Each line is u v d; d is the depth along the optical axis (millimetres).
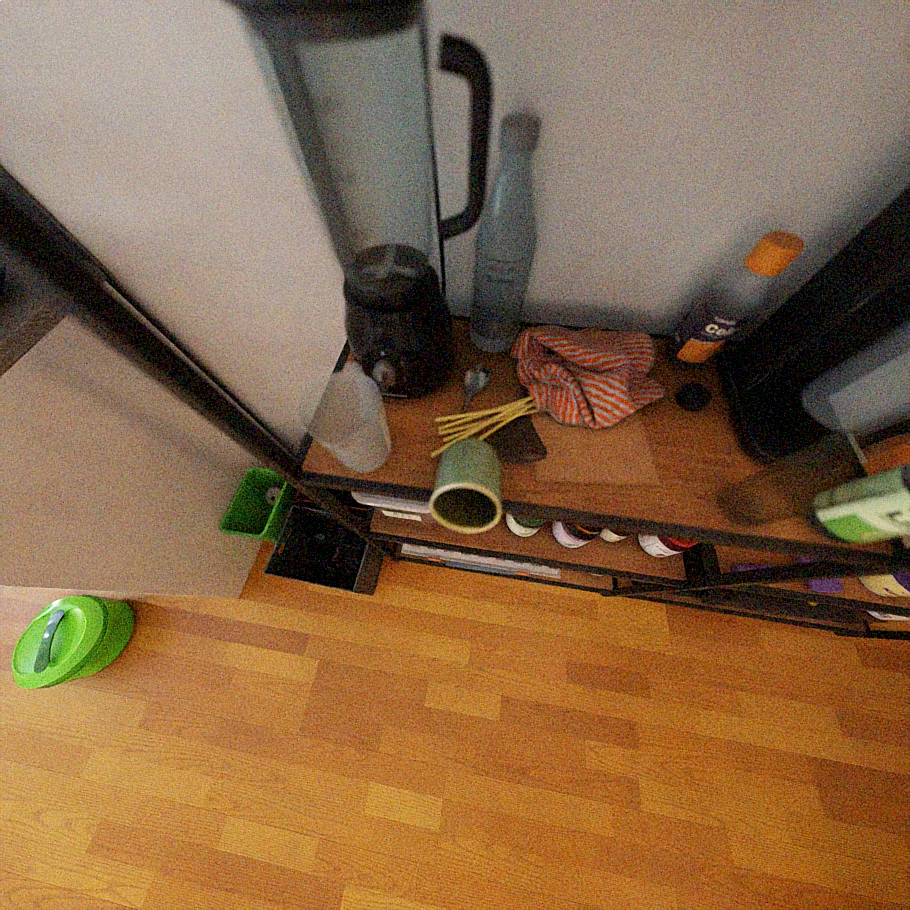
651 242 445
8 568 554
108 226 554
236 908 799
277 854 842
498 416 442
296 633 1087
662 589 787
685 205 402
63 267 173
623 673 1017
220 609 1127
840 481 415
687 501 406
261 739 955
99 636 979
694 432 455
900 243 300
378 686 1012
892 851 825
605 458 433
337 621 1102
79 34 351
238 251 558
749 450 428
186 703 1000
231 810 883
